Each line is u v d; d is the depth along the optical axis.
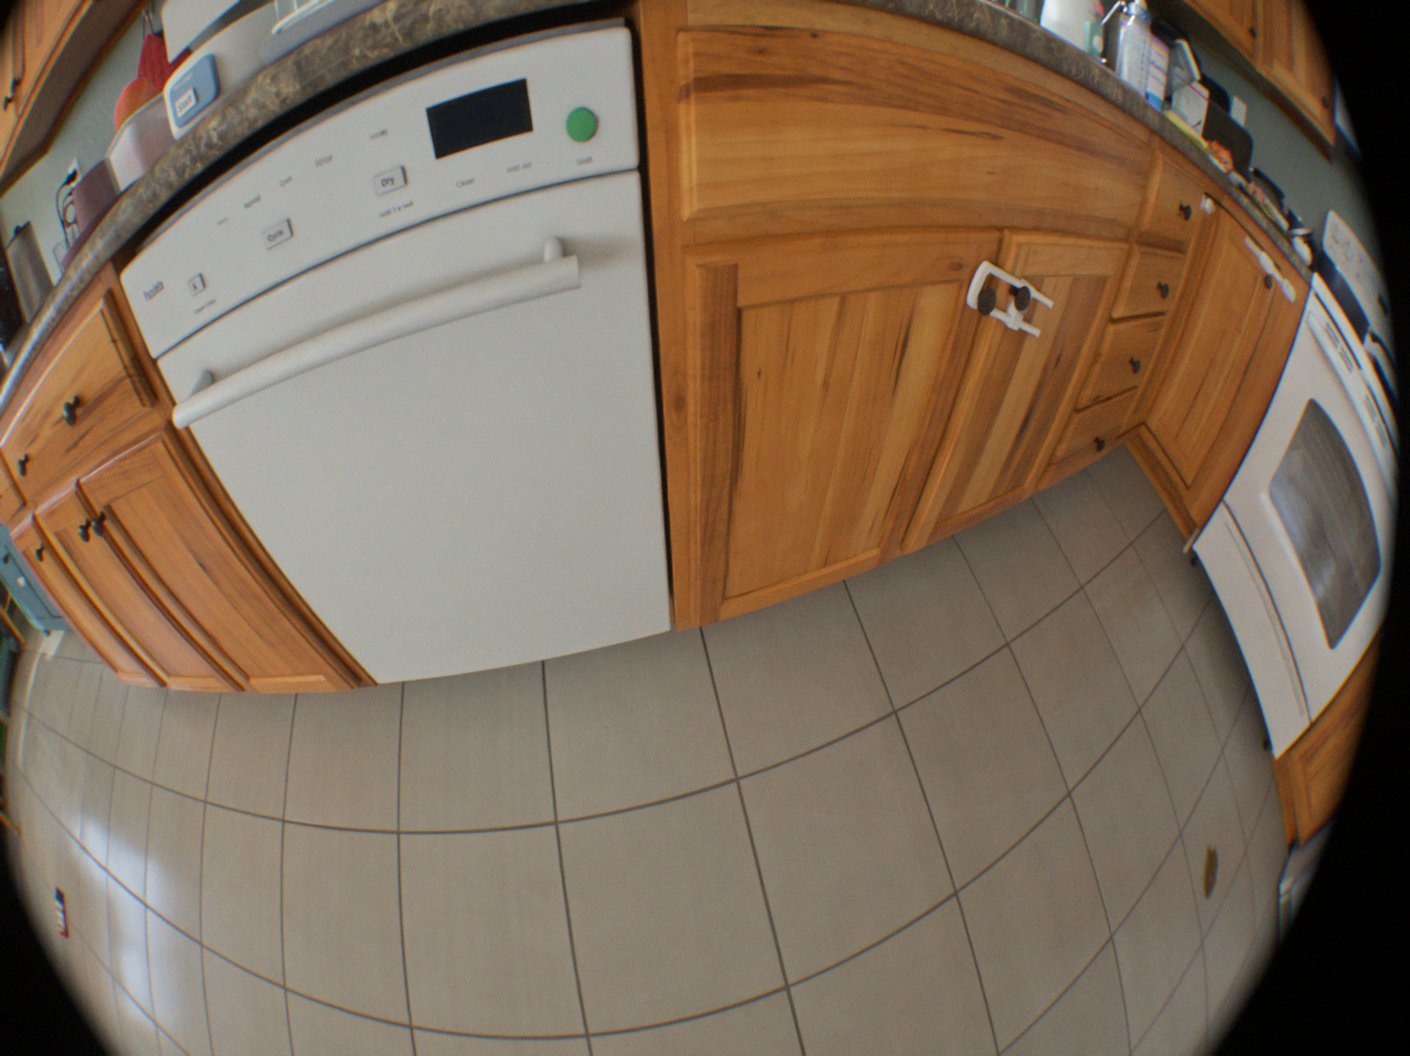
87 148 0.356
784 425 0.562
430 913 0.581
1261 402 0.452
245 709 0.777
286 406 0.399
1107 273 0.522
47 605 0.557
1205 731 0.477
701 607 0.750
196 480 0.397
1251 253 0.411
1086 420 0.770
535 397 0.476
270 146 0.285
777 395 0.532
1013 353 0.587
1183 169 0.413
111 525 0.361
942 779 0.677
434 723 0.816
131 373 0.283
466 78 0.287
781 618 0.931
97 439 0.289
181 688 0.642
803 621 0.922
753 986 0.513
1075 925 0.400
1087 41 0.462
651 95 0.334
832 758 0.743
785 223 0.424
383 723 0.807
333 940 0.503
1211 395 0.665
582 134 0.333
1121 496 0.989
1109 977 0.279
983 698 0.754
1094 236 0.495
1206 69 0.500
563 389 0.478
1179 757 0.486
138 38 0.326
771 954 0.544
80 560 0.368
